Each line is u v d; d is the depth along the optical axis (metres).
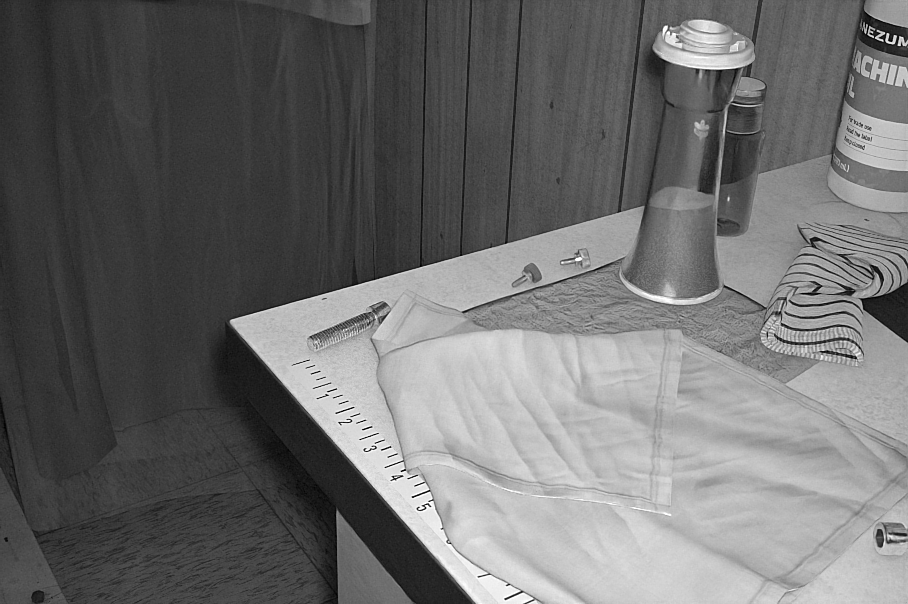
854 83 0.810
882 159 0.810
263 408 0.663
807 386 0.643
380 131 1.742
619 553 0.523
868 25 0.788
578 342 0.642
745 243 0.783
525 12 1.368
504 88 1.443
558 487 0.557
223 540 1.634
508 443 0.583
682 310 0.706
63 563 1.586
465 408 0.594
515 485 0.557
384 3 1.638
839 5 0.994
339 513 0.624
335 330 0.659
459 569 0.515
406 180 1.712
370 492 0.563
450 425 0.579
